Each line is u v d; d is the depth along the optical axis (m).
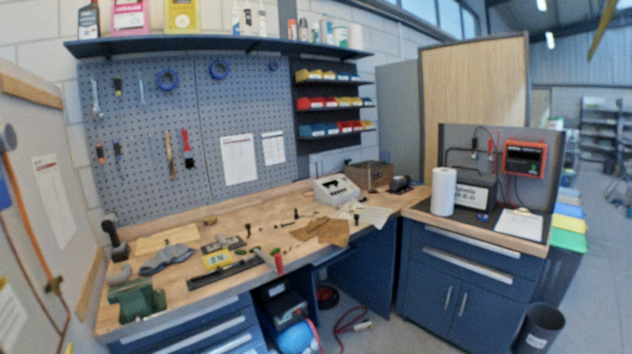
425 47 1.623
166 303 0.663
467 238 1.045
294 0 1.489
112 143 1.000
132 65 0.988
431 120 1.765
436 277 1.264
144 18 0.845
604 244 1.806
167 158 1.197
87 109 0.891
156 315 0.563
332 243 1.042
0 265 0.238
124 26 0.807
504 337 0.954
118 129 1.009
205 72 1.239
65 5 0.708
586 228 1.321
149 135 1.074
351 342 1.437
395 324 1.545
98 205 1.005
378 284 1.595
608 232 1.982
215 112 1.323
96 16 0.739
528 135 1.068
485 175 1.174
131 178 1.089
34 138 0.464
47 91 0.560
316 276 2.065
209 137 1.328
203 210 1.371
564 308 1.275
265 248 1.033
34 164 0.451
